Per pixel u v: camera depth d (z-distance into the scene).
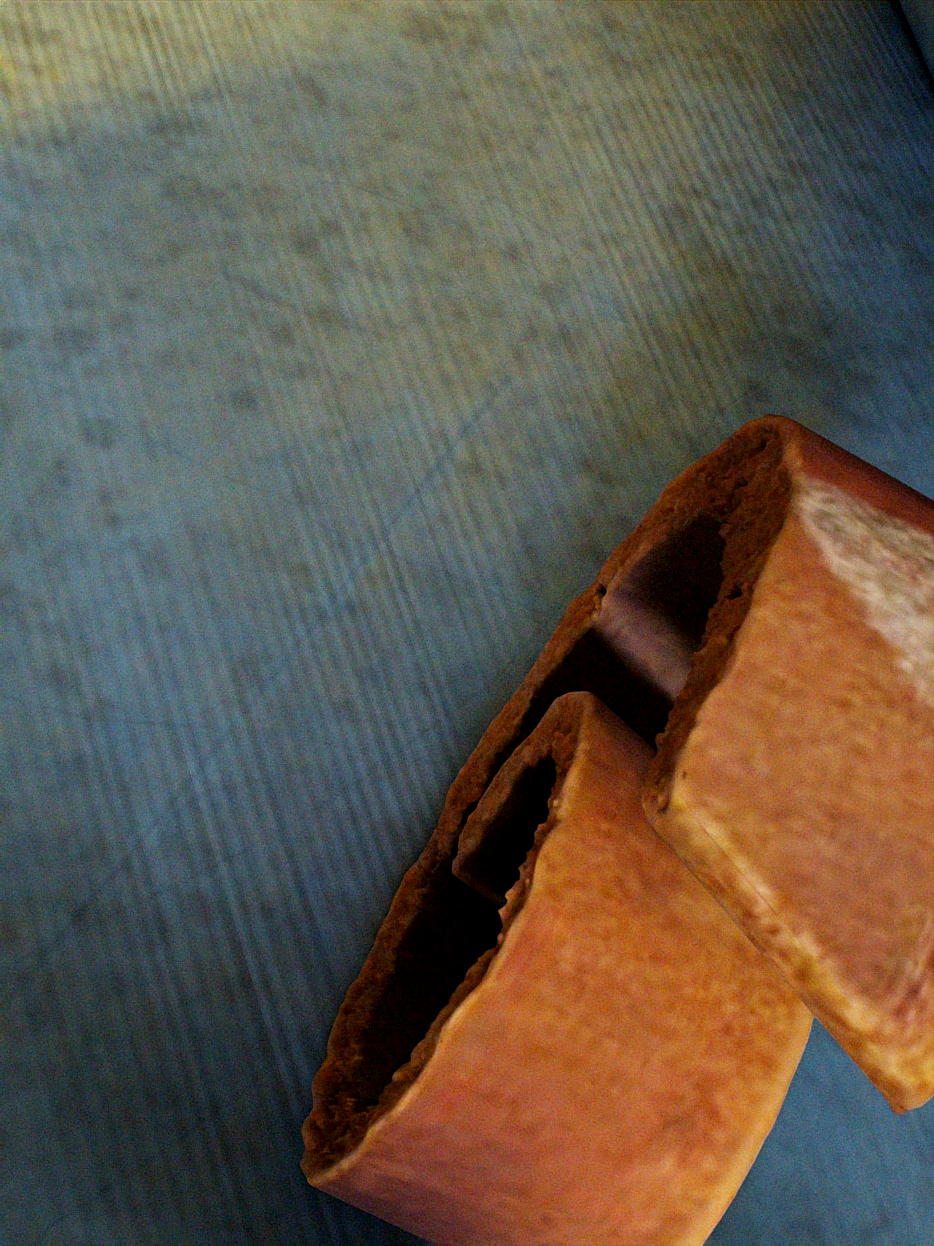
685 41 0.199
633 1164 0.112
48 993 0.132
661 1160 0.112
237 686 0.148
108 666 0.145
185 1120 0.131
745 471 0.122
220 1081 0.133
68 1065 0.130
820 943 0.099
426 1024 0.133
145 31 0.175
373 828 0.146
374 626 0.154
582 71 0.192
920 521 0.113
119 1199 0.127
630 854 0.116
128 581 0.149
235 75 0.176
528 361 0.172
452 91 0.185
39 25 0.171
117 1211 0.127
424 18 0.188
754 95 0.199
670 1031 0.113
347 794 0.147
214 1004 0.136
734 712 0.101
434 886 0.138
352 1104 0.122
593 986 0.112
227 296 0.164
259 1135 0.132
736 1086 0.113
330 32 0.183
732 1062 0.114
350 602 0.154
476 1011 0.110
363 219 0.173
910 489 0.119
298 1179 0.132
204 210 0.168
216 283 0.165
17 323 0.156
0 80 0.167
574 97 0.190
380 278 0.171
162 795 0.141
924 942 0.101
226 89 0.175
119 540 0.150
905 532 0.111
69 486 0.151
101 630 0.146
